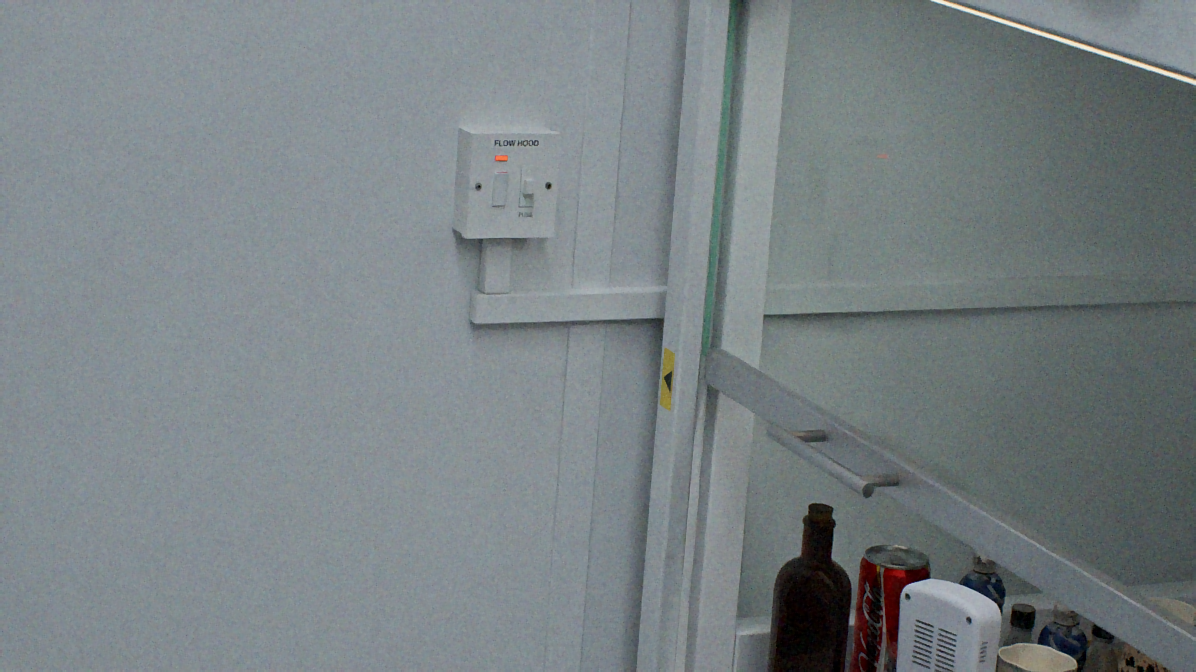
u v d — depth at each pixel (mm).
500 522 2687
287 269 2539
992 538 2217
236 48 2473
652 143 2666
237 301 2526
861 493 2307
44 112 2414
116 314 2481
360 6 2513
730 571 2703
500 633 2714
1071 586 2124
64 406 2479
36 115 2411
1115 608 2075
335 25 2507
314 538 2609
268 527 2587
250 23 2473
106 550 2525
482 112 2585
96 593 2530
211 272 2509
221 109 2480
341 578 2630
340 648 2645
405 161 2564
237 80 2480
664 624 2685
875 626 2701
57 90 2414
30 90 2404
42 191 2428
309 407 2578
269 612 2606
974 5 2175
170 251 2489
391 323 2594
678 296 2626
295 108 2508
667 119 2667
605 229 2661
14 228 2425
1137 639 2052
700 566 2694
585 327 2675
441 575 2673
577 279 2661
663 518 2665
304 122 2515
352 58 2521
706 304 2642
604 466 2722
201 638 2583
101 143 2441
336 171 2538
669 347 2645
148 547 2542
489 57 2576
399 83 2545
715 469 2671
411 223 2580
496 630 2711
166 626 2566
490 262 2604
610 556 2747
